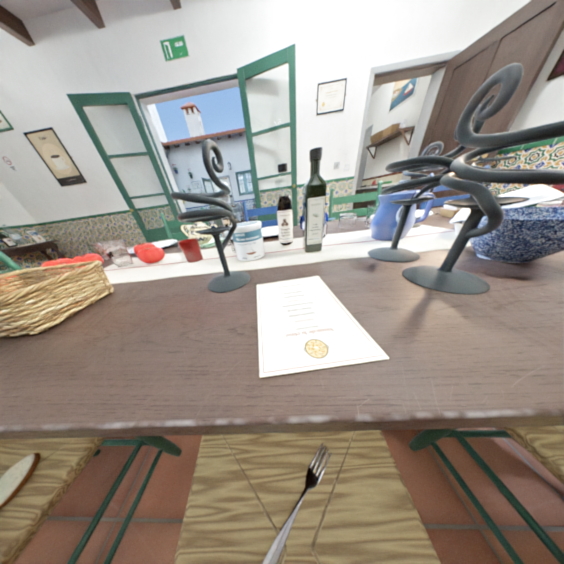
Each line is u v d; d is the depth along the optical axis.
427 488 0.498
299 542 0.229
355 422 0.126
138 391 0.167
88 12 1.476
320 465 0.289
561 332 0.165
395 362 0.159
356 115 1.939
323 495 0.262
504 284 0.243
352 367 0.160
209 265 0.503
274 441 0.327
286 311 0.252
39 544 0.498
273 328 0.222
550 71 1.289
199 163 6.405
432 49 1.663
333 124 1.985
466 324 0.188
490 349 0.159
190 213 0.249
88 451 0.358
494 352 0.156
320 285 0.308
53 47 1.682
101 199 2.482
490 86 0.166
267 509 0.257
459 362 0.152
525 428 0.299
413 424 0.127
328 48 1.666
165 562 0.446
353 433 0.323
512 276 0.258
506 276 0.260
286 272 0.384
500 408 0.119
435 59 1.691
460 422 0.123
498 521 0.438
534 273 0.258
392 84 2.656
